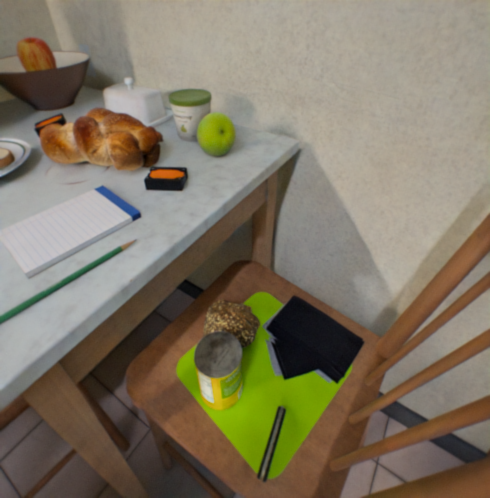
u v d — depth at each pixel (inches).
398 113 20.25
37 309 11.96
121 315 15.33
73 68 27.59
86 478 32.26
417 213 22.87
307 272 32.71
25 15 33.37
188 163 21.19
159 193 18.29
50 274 13.37
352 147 23.15
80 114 28.96
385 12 17.99
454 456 33.43
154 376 21.66
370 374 20.63
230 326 22.84
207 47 25.87
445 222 22.06
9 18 32.33
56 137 19.84
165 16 26.67
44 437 35.17
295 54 22.08
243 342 22.75
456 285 16.87
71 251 14.17
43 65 27.67
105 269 13.57
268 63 23.56
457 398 29.72
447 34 16.94
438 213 22.02
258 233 28.23
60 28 35.54
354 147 23.06
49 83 27.01
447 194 21.05
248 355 22.73
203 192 18.33
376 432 35.26
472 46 16.62
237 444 18.42
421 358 29.75
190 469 26.82
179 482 31.93
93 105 30.97
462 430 31.50
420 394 32.32
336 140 23.58
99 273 13.39
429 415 33.16
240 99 26.60
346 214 26.39
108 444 17.82
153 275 14.23
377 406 16.77
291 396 20.49
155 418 19.60
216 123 19.73
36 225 15.49
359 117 21.77
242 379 21.38
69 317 11.67
